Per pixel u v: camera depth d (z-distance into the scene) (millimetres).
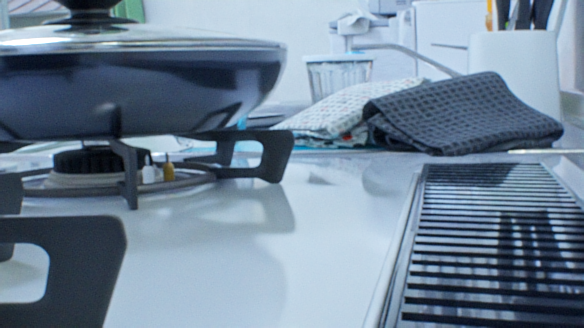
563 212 288
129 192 368
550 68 761
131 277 246
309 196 398
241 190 426
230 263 261
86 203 397
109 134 385
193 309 210
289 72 3627
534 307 176
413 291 190
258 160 573
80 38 353
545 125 619
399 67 2176
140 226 331
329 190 416
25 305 184
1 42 351
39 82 351
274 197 398
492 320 167
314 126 658
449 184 366
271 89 435
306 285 230
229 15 3629
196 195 413
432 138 587
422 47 1790
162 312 208
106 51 350
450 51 1780
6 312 184
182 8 3664
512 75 754
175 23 3683
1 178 269
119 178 437
